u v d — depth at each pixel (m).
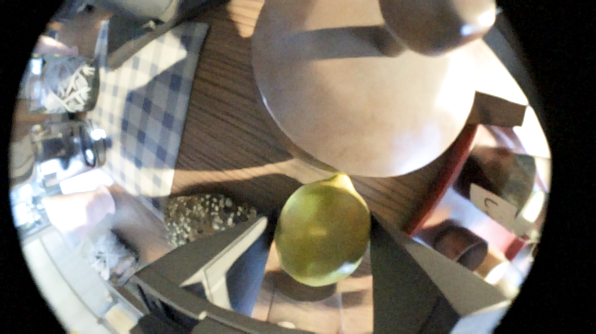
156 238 0.187
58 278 0.584
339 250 0.070
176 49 0.109
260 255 0.081
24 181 0.099
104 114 0.146
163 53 0.112
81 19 0.113
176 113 0.125
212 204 0.122
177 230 0.118
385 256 0.061
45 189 1.437
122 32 0.100
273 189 0.130
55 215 0.094
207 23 0.100
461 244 0.078
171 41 0.107
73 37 0.125
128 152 0.152
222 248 0.055
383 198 0.116
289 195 0.129
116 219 0.206
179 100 0.122
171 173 0.144
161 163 0.144
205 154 0.133
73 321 0.438
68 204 0.118
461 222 0.102
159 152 0.140
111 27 0.102
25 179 0.100
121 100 0.135
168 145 0.136
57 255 0.714
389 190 0.113
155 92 0.124
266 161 0.124
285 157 0.121
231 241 0.060
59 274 0.616
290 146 0.064
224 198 0.128
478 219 0.097
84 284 0.745
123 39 0.103
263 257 0.085
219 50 0.106
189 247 0.053
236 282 0.058
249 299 0.067
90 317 0.572
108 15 0.107
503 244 0.094
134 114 0.136
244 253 0.065
